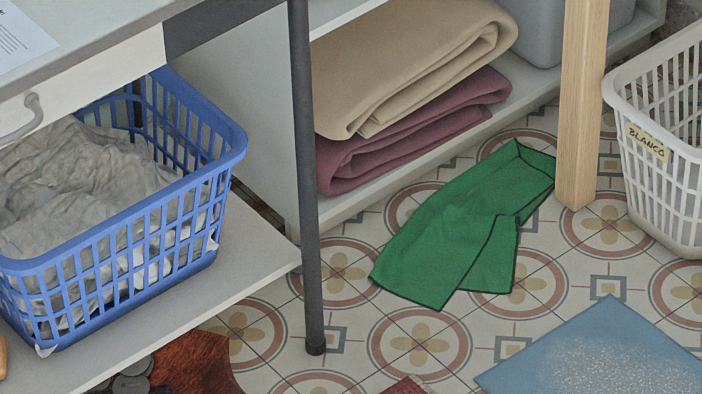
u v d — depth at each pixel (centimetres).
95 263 283.8
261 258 305.5
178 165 307.5
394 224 334.4
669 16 362.2
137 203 281.2
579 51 313.3
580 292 322.3
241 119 323.3
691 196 336.8
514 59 351.4
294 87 278.7
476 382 309.1
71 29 244.7
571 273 325.3
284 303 322.3
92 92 252.6
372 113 323.1
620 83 319.7
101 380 290.6
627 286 323.0
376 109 323.0
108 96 310.0
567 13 311.3
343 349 315.0
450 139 336.5
